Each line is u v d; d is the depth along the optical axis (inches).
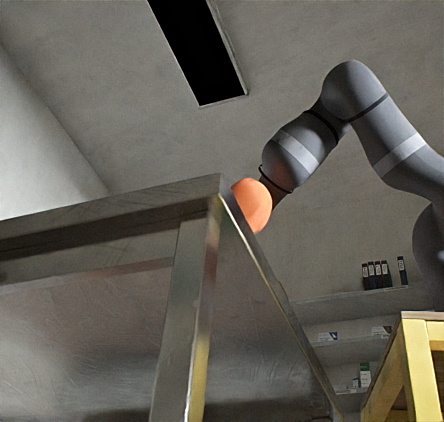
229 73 112.89
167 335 22.39
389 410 47.53
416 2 101.09
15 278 28.39
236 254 28.90
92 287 32.32
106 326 35.73
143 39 111.28
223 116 124.71
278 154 52.46
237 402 43.51
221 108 123.05
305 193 141.49
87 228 28.16
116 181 143.16
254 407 44.04
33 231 28.85
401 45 108.02
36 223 29.09
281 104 121.04
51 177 122.58
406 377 34.45
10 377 43.32
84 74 118.68
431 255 49.57
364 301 114.29
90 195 136.70
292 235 141.94
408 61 110.59
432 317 36.36
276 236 143.63
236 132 127.95
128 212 27.10
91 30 110.49
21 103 116.99
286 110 122.17
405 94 116.61
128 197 27.71
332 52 110.42
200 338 22.33
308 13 104.49
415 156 50.38
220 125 126.73
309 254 136.15
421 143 51.11
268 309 32.72
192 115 125.12
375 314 117.79
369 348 108.20
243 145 130.79
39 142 120.66
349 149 129.32
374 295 112.39
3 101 111.44
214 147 131.92
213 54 109.79
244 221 28.52
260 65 113.97
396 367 38.52
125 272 26.68
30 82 121.22
